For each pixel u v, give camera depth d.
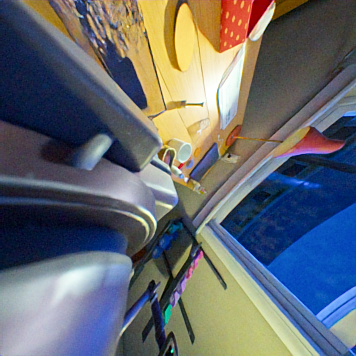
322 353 0.527
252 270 0.664
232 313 0.626
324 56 0.773
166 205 0.051
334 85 0.688
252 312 0.592
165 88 0.306
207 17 0.305
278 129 0.744
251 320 0.591
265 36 1.046
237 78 0.462
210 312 0.673
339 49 0.750
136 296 0.970
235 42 0.330
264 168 0.765
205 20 0.305
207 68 0.363
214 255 0.712
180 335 0.733
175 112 0.359
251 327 0.588
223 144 0.768
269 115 0.803
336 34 0.785
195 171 0.678
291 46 0.897
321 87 0.722
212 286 0.687
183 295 0.765
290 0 0.941
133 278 0.973
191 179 0.723
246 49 0.433
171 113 0.351
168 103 0.329
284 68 0.868
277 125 0.756
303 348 0.515
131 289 1.019
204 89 0.395
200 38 0.313
